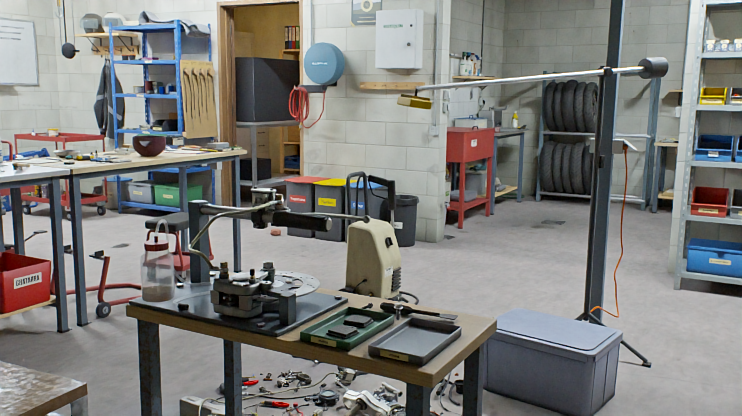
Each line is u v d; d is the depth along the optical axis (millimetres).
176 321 1308
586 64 8113
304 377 3115
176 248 4955
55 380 2021
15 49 7437
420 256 5416
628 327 3852
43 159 3968
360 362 1117
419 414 1089
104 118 7442
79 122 7844
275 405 2839
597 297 3762
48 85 7828
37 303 3560
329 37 6114
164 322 1324
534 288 4581
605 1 7919
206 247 1489
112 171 3855
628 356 3433
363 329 1235
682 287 4652
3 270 3779
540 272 4985
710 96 4342
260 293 1275
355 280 4029
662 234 6362
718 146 4518
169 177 7291
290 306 1237
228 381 1621
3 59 7332
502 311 4098
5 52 7344
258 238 5993
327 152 6292
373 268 3958
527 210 7541
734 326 3896
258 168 7931
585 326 2985
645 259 5410
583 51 8109
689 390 3056
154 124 6730
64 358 3329
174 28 6381
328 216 1409
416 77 5763
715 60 4689
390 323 1266
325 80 5974
